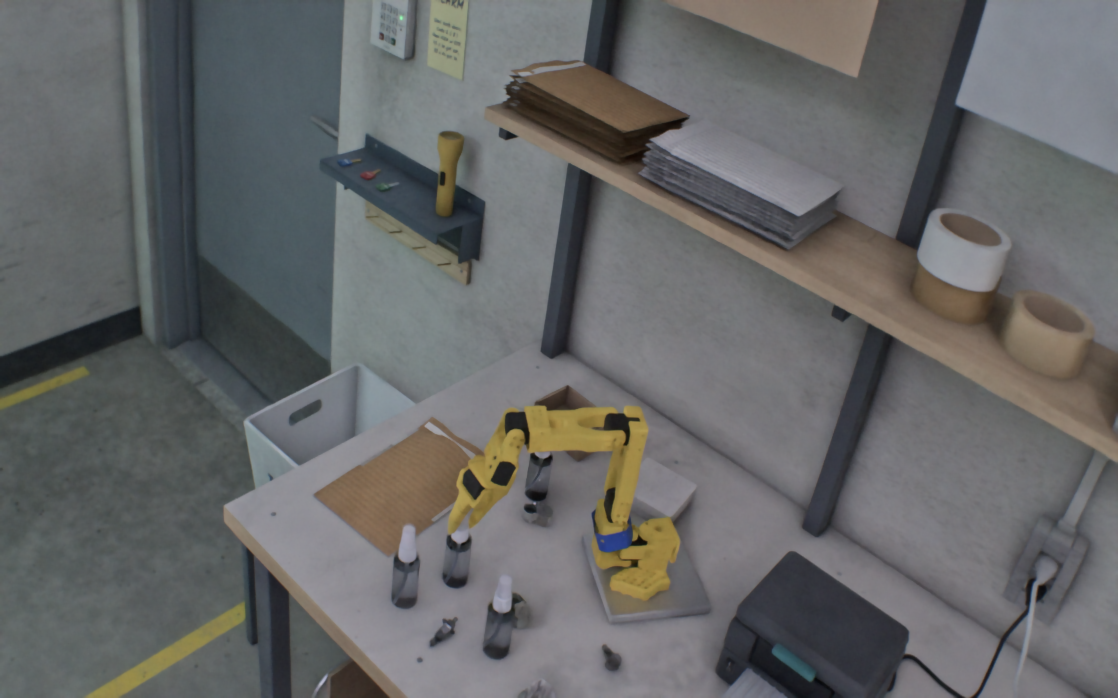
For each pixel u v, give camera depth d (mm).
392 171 2029
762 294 1533
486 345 2024
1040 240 1212
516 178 1830
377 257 2197
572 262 1748
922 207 1260
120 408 2923
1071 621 1318
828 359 1483
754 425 1615
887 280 1186
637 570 1366
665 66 1535
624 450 1257
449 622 1256
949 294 1115
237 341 3100
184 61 2807
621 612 1320
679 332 1669
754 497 1588
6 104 2573
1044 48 882
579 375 1800
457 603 1306
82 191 2871
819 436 1532
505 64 1768
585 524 1474
